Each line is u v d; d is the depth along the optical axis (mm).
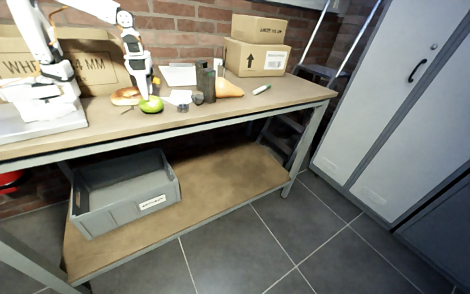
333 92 794
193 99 544
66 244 717
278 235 1059
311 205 1258
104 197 898
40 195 1011
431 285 924
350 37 1438
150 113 470
